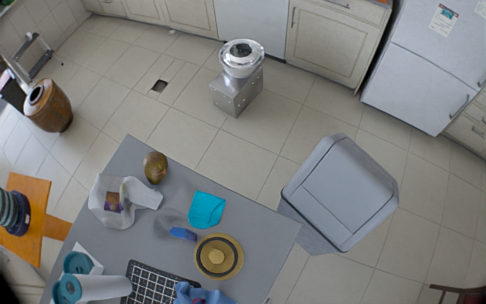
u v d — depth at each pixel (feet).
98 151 5.777
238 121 6.047
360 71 5.468
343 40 5.002
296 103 6.240
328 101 6.251
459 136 5.058
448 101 4.249
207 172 5.487
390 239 4.619
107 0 7.315
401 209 4.905
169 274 1.921
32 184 2.239
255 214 2.178
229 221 2.154
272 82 6.557
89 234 2.066
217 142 5.811
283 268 4.514
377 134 5.789
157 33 7.736
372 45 4.698
